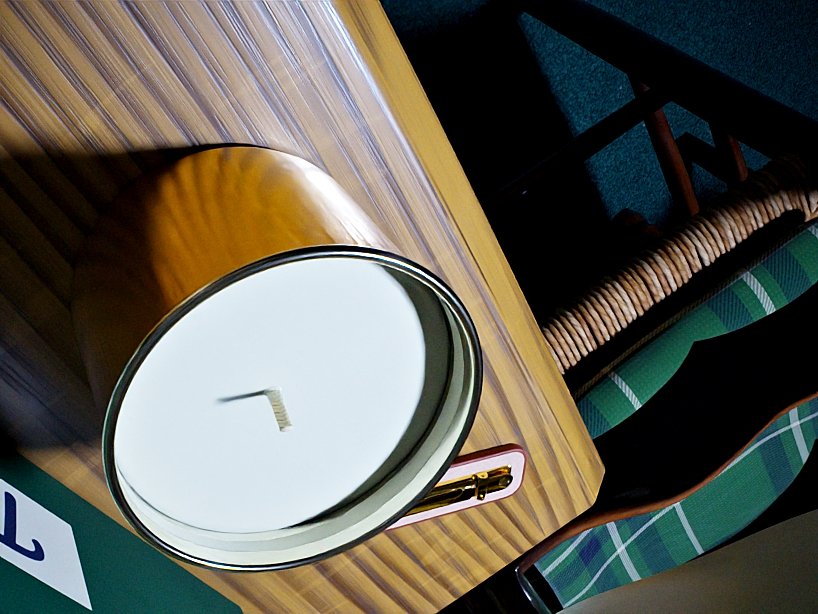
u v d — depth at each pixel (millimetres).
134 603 239
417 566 334
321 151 223
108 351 184
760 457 783
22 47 182
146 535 194
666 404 567
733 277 659
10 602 187
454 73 1014
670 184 968
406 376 211
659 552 803
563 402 321
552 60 1050
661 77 791
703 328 656
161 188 200
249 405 198
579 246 1237
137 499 199
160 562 274
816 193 677
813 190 674
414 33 967
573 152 789
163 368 184
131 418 189
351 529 224
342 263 186
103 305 192
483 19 987
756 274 654
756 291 654
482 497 316
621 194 1211
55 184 202
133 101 198
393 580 334
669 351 656
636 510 544
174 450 198
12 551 201
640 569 806
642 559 798
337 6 203
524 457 316
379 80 219
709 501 787
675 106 1157
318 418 208
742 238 675
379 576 329
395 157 232
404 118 228
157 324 167
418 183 239
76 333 214
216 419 197
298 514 224
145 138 204
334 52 209
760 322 571
